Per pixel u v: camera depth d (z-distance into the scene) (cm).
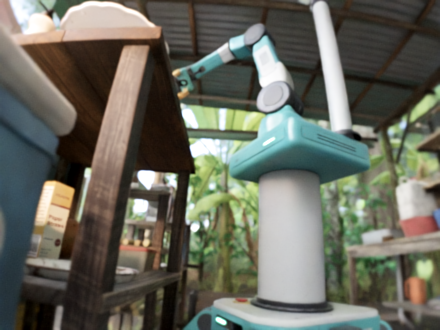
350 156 59.9
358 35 190.5
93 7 53.0
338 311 54.7
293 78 251.5
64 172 101.8
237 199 378.3
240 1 174.6
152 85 55.2
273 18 192.9
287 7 172.1
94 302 29.7
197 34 220.8
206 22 207.0
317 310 52.7
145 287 48.5
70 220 81.5
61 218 66.1
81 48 45.5
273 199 65.5
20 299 78.4
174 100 60.0
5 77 21.2
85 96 60.6
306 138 54.8
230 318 53.7
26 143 24.0
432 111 294.9
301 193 63.5
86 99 61.8
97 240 32.5
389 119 260.7
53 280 36.9
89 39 43.4
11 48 20.7
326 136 57.8
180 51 240.8
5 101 20.8
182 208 100.3
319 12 80.6
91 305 29.6
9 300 21.6
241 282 389.0
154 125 72.2
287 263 58.2
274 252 60.7
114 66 50.0
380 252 174.6
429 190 174.6
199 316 62.1
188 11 194.6
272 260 60.4
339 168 63.1
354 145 61.8
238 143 422.5
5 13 156.1
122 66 42.7
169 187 179.8
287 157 59.2
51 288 30.7
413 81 221.0
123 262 156.0
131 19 56.1
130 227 163.7
